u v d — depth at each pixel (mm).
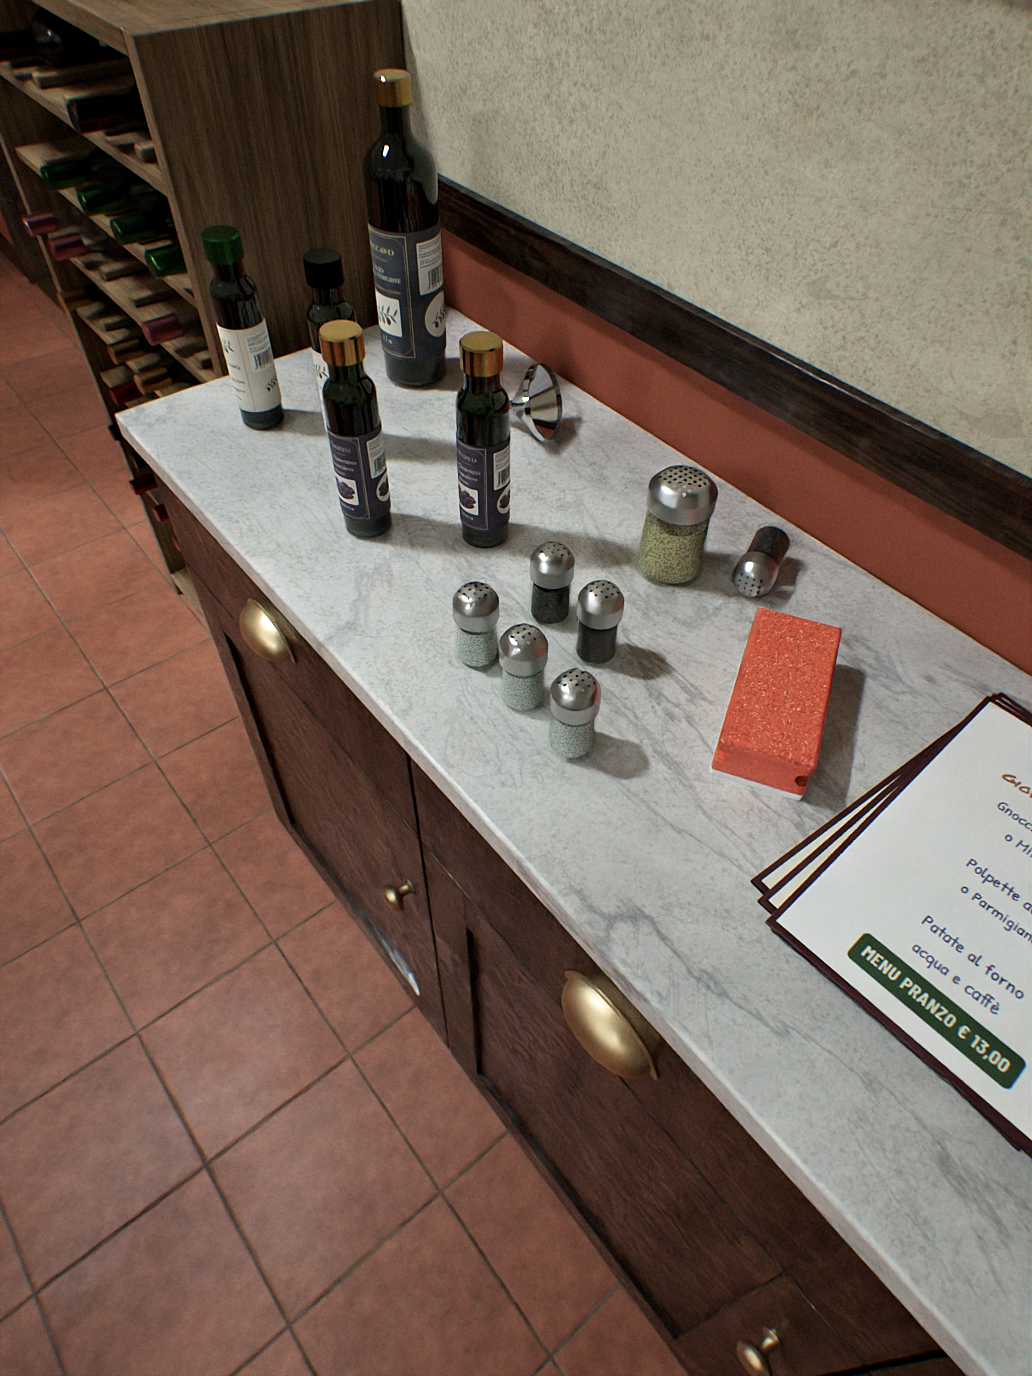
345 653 733
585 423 972
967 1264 457
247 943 1523
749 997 547
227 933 1534
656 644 749
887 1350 550
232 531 834
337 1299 1191
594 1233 1114
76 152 1328
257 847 1649
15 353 2818
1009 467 667
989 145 577
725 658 740
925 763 661
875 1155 490
